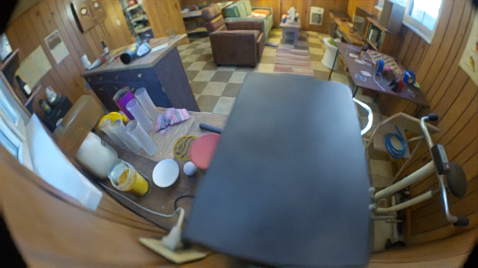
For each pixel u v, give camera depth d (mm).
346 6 2713
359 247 94
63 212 77
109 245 92
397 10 922
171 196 445
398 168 1170
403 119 695
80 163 378
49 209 57
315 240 108
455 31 329
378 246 794
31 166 172
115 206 302
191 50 3225
